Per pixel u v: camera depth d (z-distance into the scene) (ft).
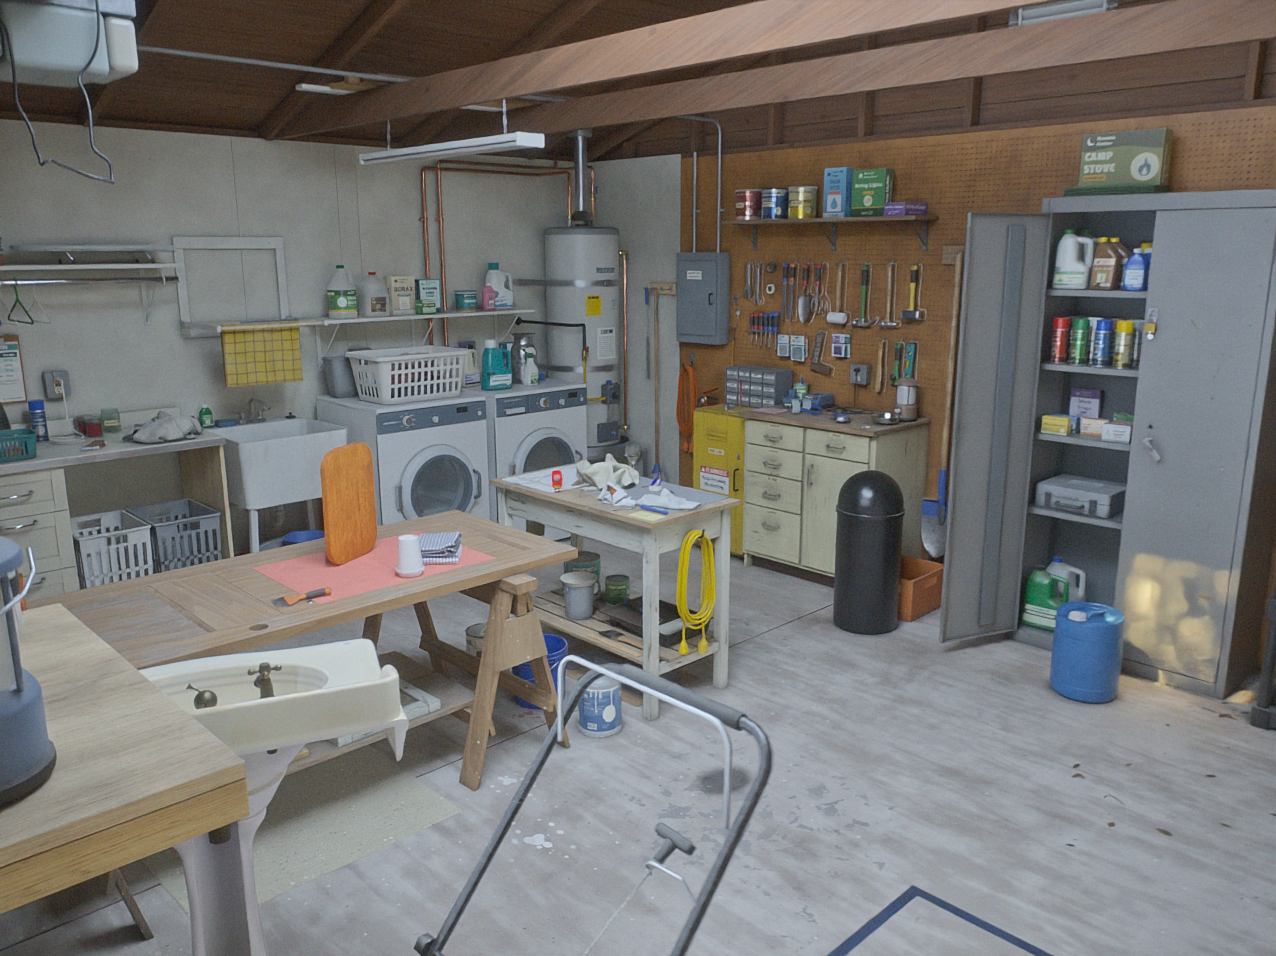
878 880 9.424
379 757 11.724
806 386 18.760
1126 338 13.561
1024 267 13.786
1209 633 13.139
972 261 13.436
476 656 13.805
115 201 15.920
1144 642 13.762
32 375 15.493
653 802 10.760
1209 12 9.521
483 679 11.062
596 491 13.476
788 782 11.156
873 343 17.805
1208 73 13.691
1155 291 12.961
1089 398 15.004
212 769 2.819
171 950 8.508
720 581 13.186
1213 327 12.541
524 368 19.886
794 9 9.454
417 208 19.678
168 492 17.203
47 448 14.817
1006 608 14.962
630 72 11.098
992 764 11.532
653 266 21.414
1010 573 14.848
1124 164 13.793
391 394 17.610
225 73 15.402
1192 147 13.698
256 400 17.386
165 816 2.729
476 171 20.317
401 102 14.421
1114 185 13.270
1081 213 14.721
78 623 3.923
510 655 11.000
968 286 13.495
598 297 20.894
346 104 15.515
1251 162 13.227
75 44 7.421
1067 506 14.395
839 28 9.142
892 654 14.657
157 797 2.706
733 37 10.014
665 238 21.035
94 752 2.916
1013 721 12.576
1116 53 10.162
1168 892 9.238
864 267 17.540
